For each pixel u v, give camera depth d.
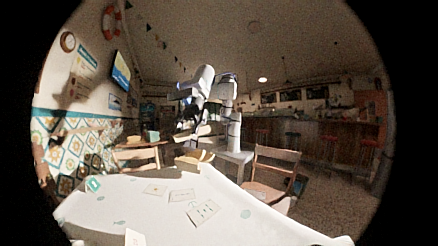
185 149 1.631
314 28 0.600
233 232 0.138
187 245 0.104
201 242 0.114
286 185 0.972
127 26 0.712
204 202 0.241
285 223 0.126
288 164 1.590
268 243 0.093
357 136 0.556
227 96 0.442
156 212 0.178
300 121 1.647
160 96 3.544
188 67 2.695
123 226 0.098
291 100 3.293
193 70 2.925
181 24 1.058
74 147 0.294
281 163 1.595
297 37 0.998
